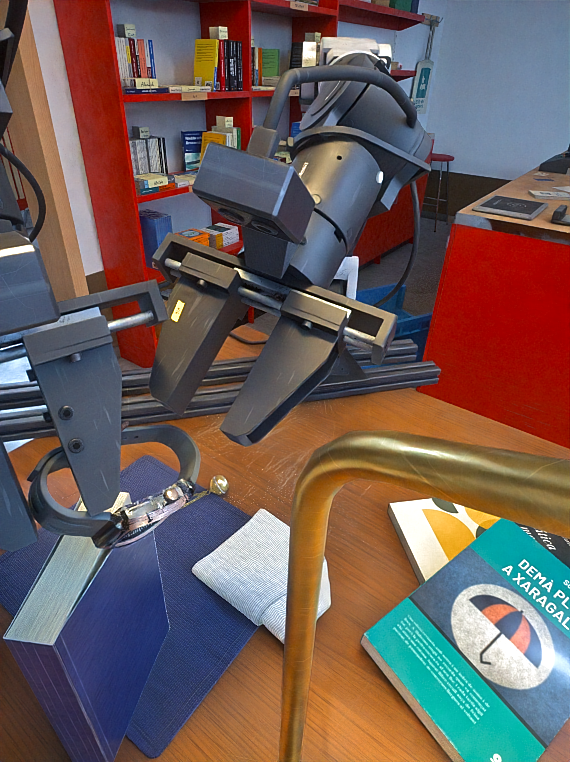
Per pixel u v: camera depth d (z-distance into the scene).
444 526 0.537
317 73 0.220
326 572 0.497
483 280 1.765
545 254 1.606
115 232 2.088
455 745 0.355
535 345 1.755
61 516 0.211
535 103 4.116
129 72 1.911
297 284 0.267
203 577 0.480
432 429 0.707
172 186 2.072
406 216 3.912
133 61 1.909
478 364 1.920
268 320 2.945
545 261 1.615
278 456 0.649
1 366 2.425
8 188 0.202
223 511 0.562
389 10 3.104
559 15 3.783
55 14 1.747
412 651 0.404
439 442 0.093
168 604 0.464
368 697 0.403
